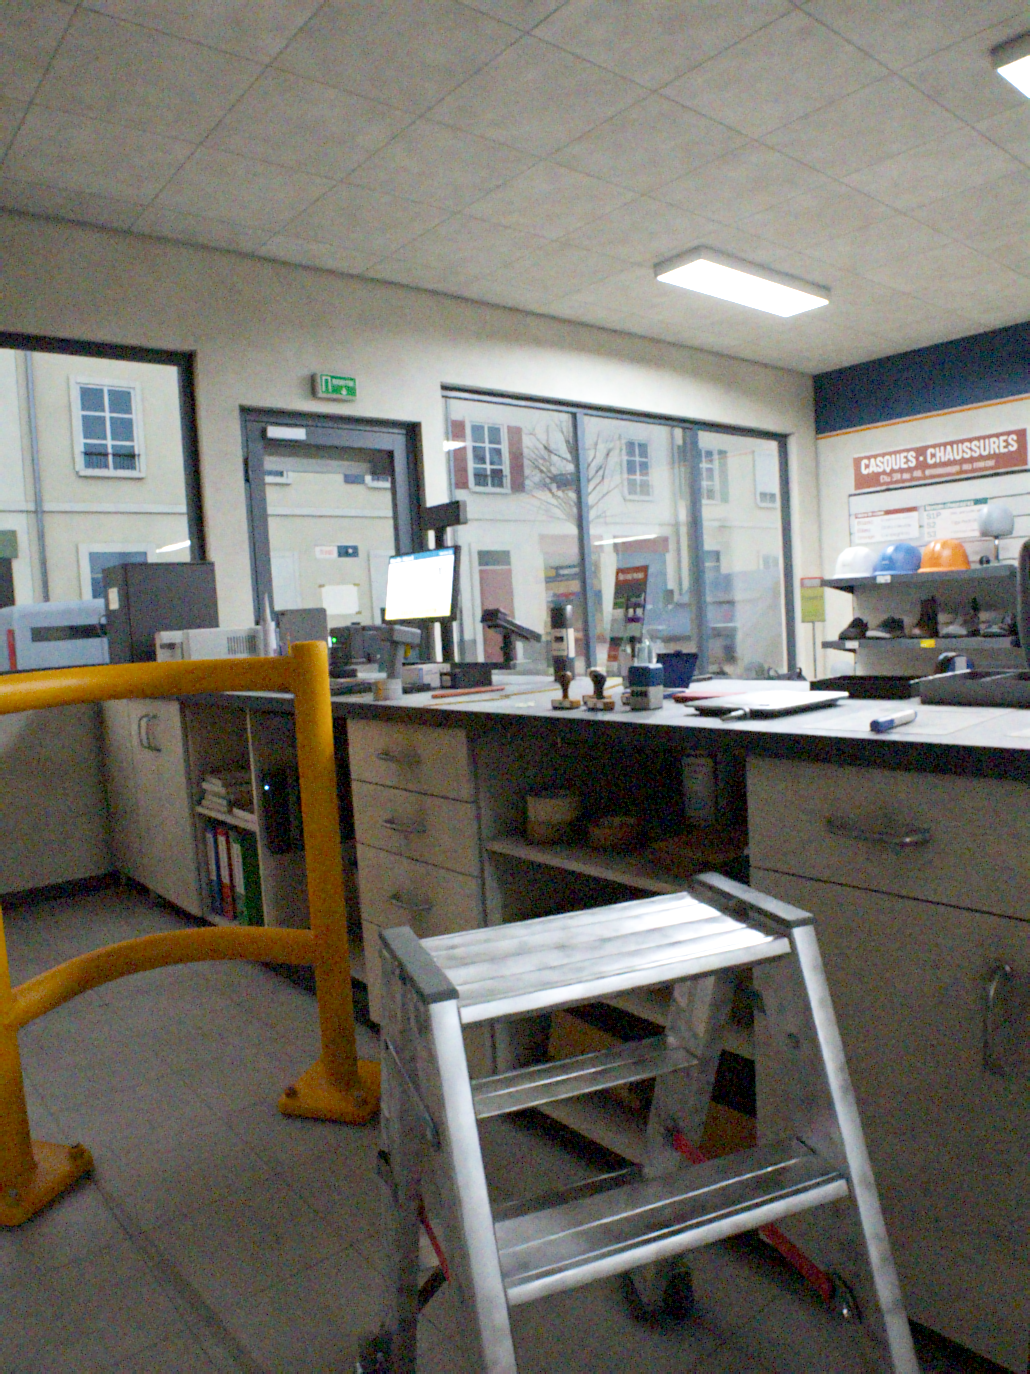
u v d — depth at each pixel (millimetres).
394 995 959
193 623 3930
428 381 5124
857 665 4998
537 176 3815
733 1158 939
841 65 3071
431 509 2892
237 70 2914
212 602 3982
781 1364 1283
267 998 2755
